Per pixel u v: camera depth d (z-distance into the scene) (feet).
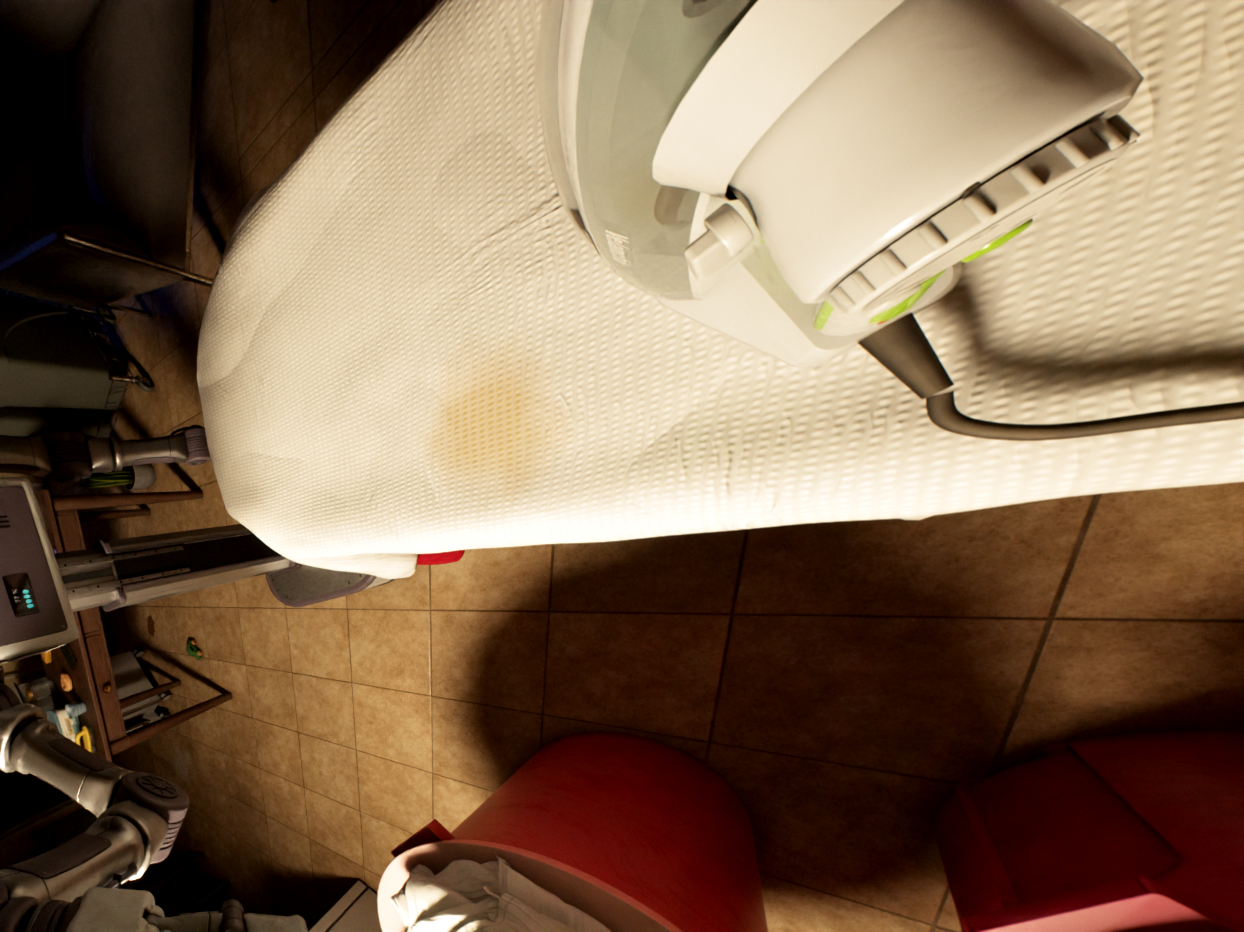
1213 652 1.834
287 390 1.738
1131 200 0.608
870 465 0.798
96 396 6.579
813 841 2.840
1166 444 0.628
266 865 8.111
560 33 0.520
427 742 4.811
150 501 5.996
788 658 2.709
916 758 2.458
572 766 3.079
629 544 3.120
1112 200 0.616
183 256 4.315
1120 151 0.361
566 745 3.491
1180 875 1.428
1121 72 0.344
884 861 2.643
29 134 4.365
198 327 5.705
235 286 1.762
